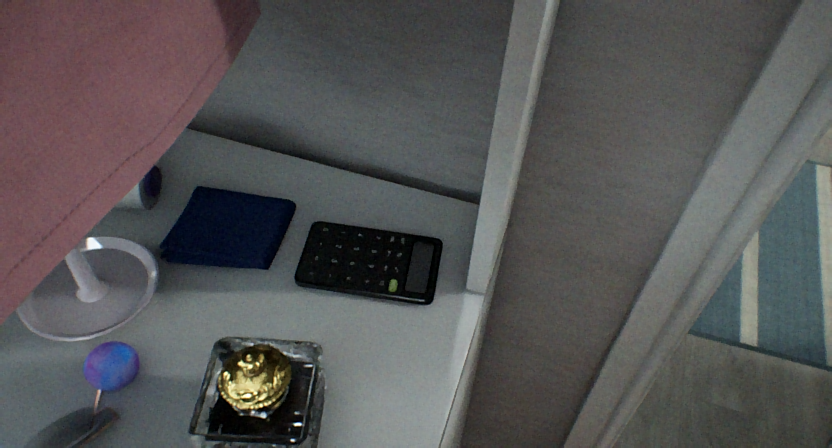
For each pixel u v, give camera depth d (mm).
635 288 716
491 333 864
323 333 567
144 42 334
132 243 601
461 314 584
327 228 625
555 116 581
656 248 663
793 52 466
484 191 501
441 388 541
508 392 963
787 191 1743
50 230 315
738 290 1549
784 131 520
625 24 503
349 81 621
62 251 322
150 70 341
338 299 589
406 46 574
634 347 764
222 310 577
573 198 646
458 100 599
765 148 526
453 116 615
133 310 566
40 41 294
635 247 671
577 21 512
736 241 606
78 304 570
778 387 1409
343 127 667
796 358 1450
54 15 293
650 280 674
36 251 311
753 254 1614
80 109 318
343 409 527
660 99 540
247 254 602
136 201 611
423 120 629
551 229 687
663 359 771
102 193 337
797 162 534
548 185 643
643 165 593
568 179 630
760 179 554
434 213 654
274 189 664
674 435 1334
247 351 444
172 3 340
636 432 1334
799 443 1339
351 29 578
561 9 508
